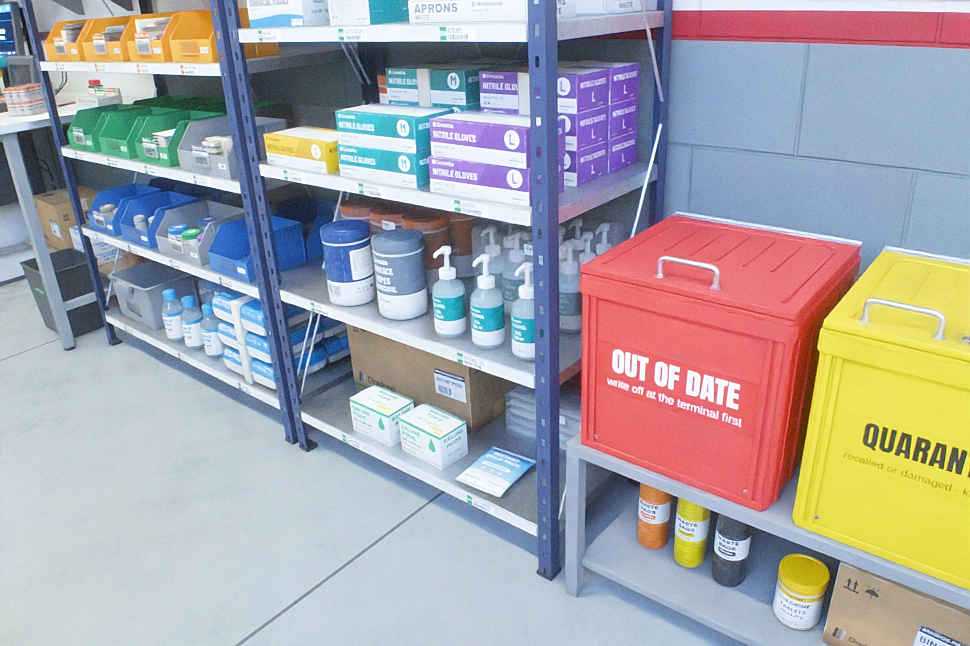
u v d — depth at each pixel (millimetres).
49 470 2137
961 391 970
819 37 1356
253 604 1631
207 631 1562
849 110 1368
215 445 2229
